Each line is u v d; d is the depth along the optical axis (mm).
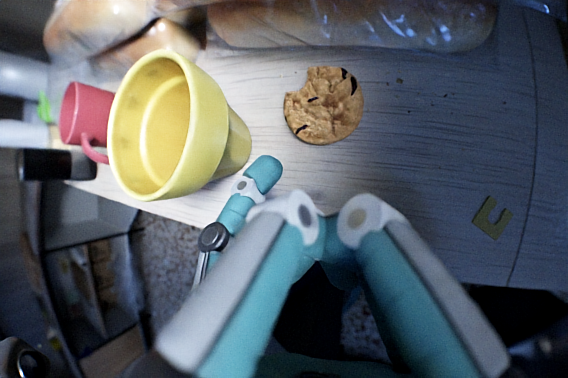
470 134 120
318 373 52
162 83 130
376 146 147
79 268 1222
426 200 137
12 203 911
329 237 63
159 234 1578
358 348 1039
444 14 81
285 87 169
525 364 381
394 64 135
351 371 53
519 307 523
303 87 149
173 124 165
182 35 172
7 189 868
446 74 120
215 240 88
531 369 365
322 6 105
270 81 174
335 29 124
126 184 120
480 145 118
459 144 124
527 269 105
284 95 170
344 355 1074
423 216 138
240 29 142
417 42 111
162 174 149
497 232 115
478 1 66
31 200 702
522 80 97
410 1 82
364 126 149
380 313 64
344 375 51
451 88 121
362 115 142
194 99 89
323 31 119
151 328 1842
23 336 869
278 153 177
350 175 156
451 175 128
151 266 1677
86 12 102
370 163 150
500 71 104
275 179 115
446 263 133
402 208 144
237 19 131
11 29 266
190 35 180
